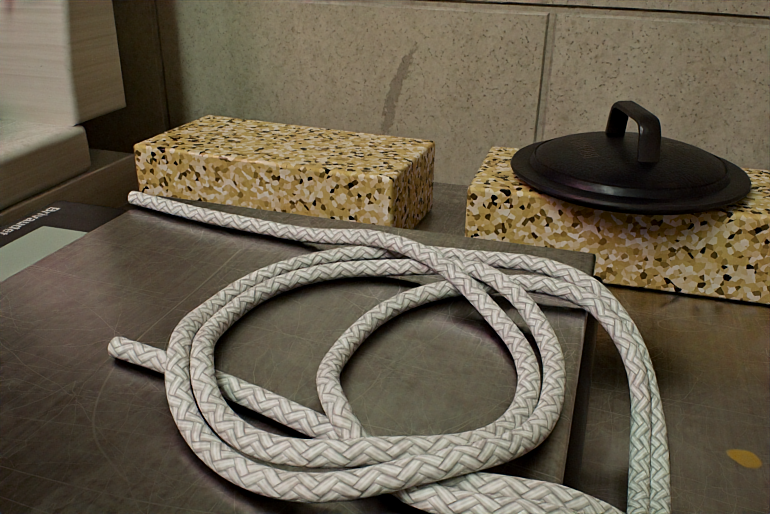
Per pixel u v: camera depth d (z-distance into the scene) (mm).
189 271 408
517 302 357
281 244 443
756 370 438
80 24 641
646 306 508
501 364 328
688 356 451
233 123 682
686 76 647
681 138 669
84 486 255
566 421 292
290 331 350
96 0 656
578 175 505
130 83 815
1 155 583
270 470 248
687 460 364
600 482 349
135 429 283
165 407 296
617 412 398
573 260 430
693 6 623
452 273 374
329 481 238
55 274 402
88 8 647
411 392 307
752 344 465
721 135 658
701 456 367
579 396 339
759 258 500
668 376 431
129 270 408
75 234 496
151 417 290
